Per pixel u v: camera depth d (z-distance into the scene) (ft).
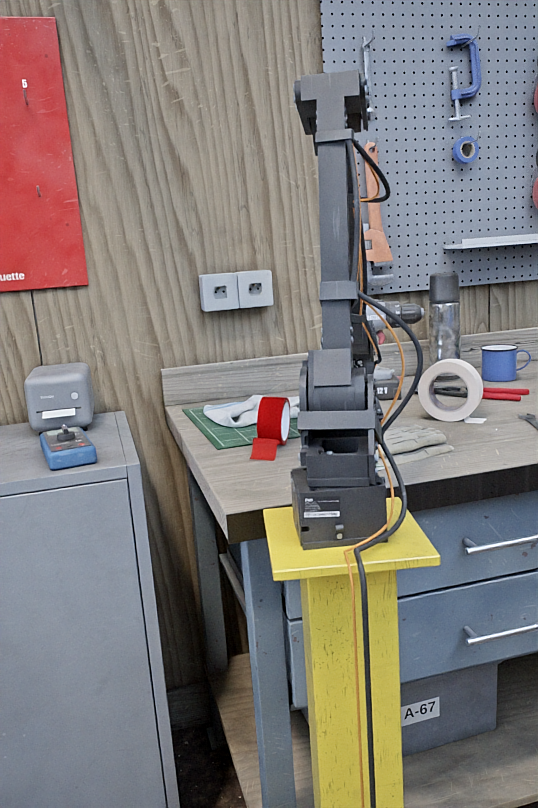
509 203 5.994
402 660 3.800
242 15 5.199
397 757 2.723
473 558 3.786
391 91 5.531
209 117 5.284
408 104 5.588
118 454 4.309
